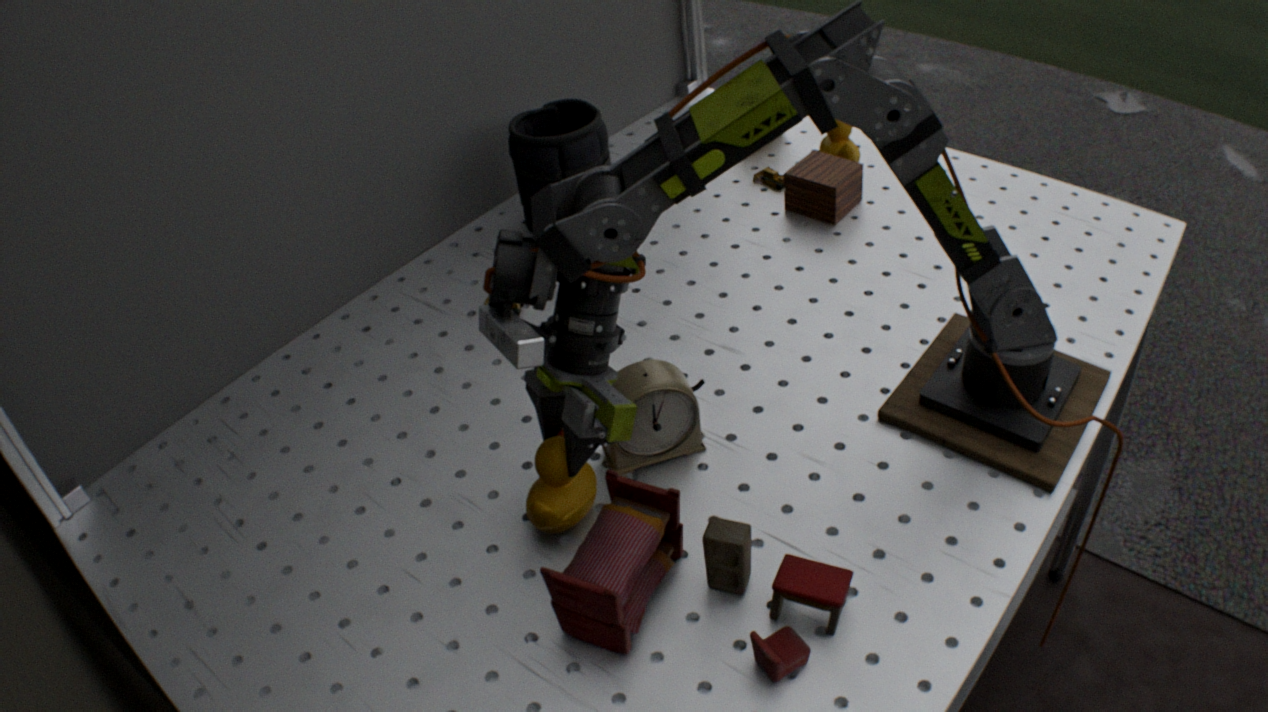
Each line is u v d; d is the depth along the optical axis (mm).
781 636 724
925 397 918
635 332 1095
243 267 1062
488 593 814
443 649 769
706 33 4251
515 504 898
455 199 1305
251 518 913
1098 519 1784
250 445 1005
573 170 1203
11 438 844
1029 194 1259
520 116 1245
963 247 767
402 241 1255
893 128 687
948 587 762
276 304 1121
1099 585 1660
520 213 1351
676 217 1294
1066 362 931
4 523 962
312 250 1137
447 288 1214
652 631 765
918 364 978
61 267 864
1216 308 2276
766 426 947
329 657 769
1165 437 1934
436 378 1066
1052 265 1117
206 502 937
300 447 994
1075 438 863
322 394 1065
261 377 1104
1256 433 1894
